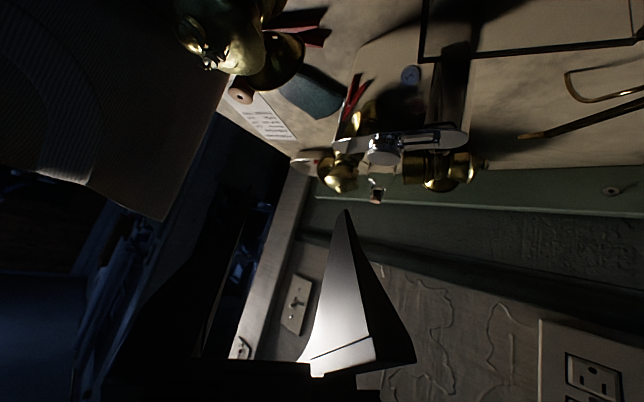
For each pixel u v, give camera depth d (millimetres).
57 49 125
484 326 289
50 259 2845
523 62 172
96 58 195
